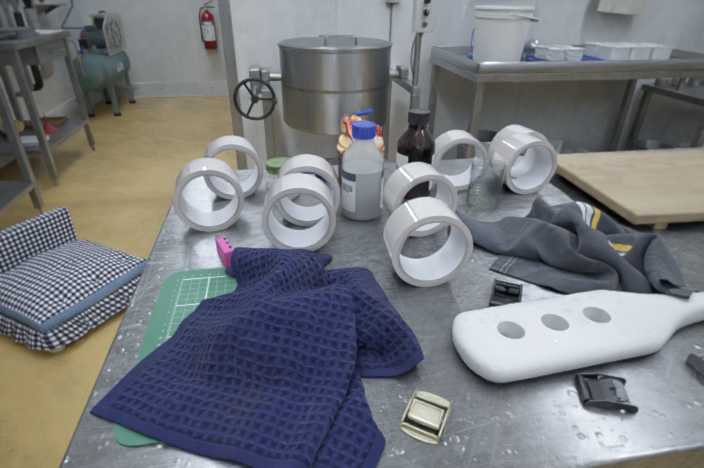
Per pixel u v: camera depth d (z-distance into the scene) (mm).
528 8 1986
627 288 501
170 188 2969
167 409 355
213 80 5480
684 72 2196
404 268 513
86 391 1475
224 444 328
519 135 745
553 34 2715
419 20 1898
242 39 2441
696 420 361
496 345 399
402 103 2765
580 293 474
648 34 2817
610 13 2712
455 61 2246
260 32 2439
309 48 1937
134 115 4641
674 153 868
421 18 1896
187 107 4972
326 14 2451
